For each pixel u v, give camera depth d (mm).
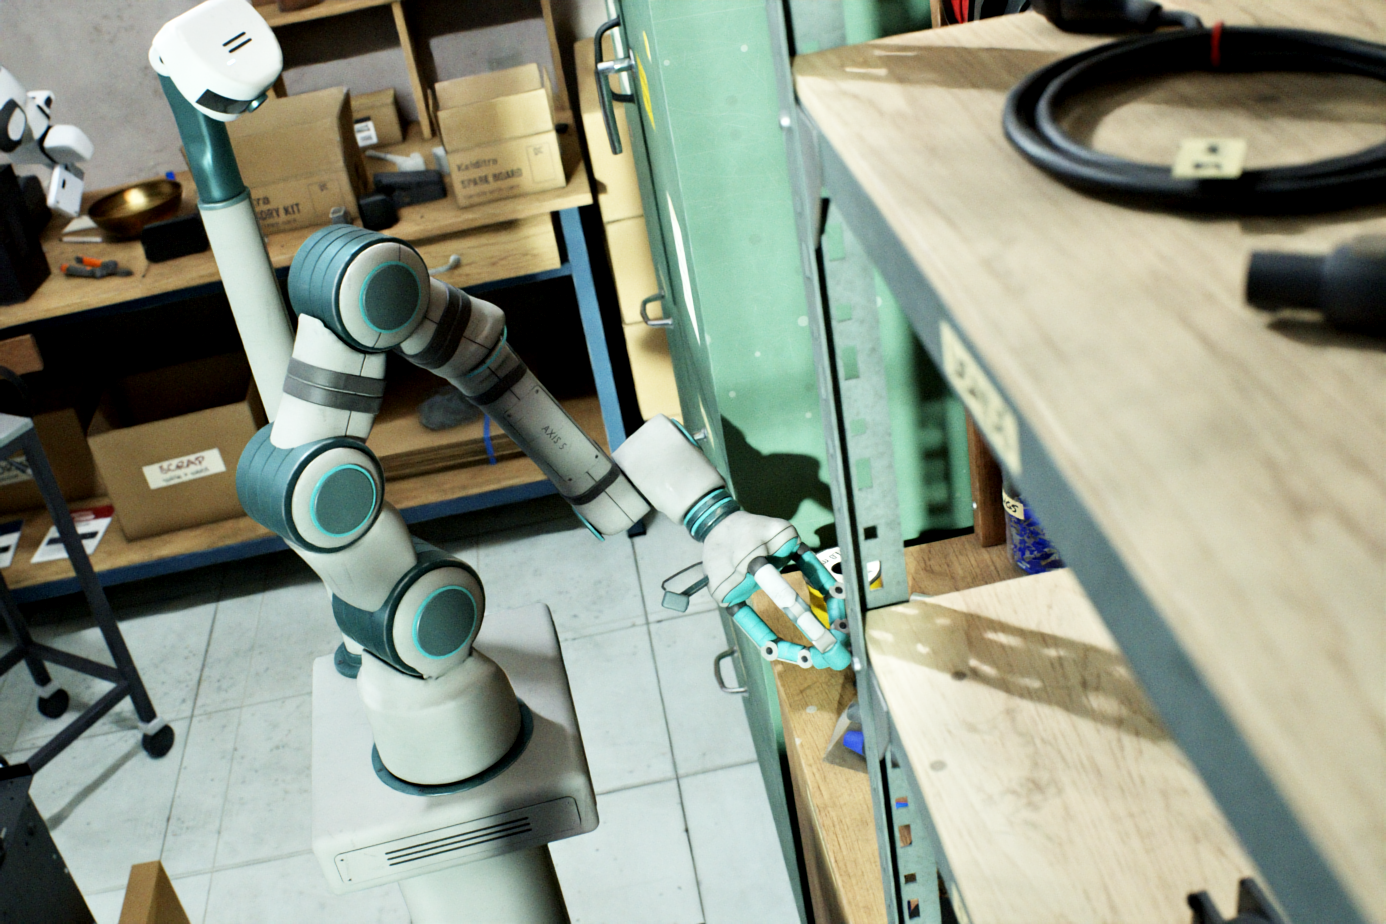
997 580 1786
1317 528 384
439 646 1456
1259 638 351
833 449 918
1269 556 377
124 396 3626
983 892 785
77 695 3344
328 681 1707
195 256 3158
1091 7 763
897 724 920
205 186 1433
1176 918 748
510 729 1544
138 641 3497
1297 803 317
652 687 3061
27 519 3660
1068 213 581
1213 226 551
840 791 1524
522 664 1679
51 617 3648
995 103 704
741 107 1607
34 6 3498
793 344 1750
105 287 3089
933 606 1004
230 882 2750
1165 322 493
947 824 831
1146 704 888
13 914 2148
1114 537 412
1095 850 796
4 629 3634
